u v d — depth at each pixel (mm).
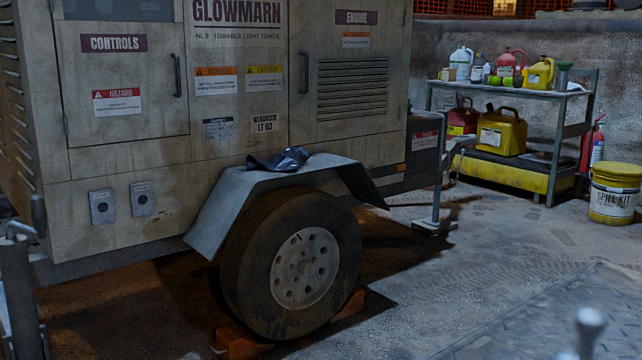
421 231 3296
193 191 1878
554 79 4623
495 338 2146
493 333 2181
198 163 1866
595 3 5425
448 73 4336
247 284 1871
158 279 2626
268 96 1990
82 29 1529
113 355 2010
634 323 2270
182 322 2243
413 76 5401
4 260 1137
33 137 1553
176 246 1963
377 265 2814
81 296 2448
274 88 1998
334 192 2319
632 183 3339
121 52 1612
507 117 4129
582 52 4424
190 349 2053
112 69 1607
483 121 4243
